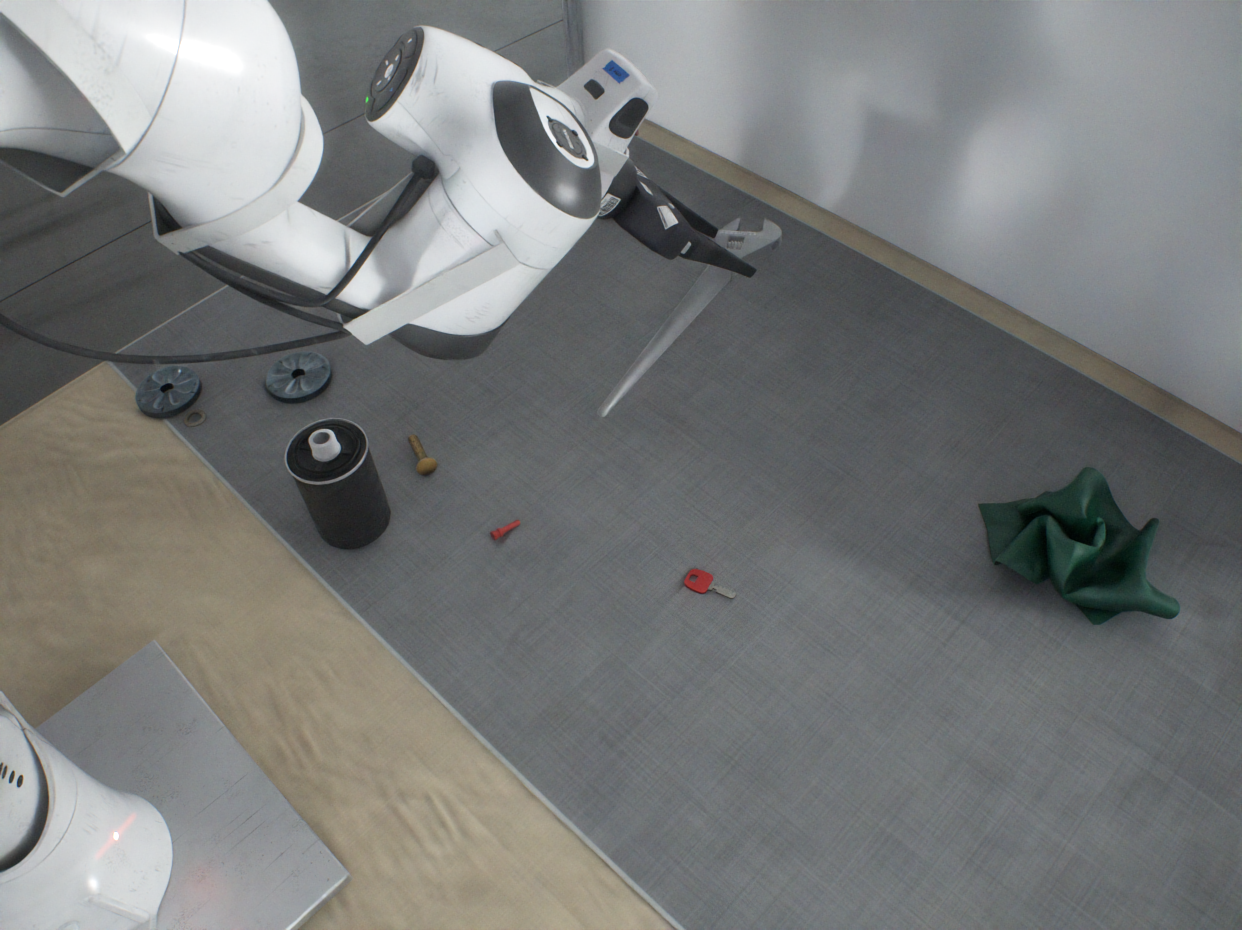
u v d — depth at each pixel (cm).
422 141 62.3
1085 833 81.3
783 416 111.3
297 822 82.5
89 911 71.5
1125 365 114.7
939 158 116.6
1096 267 109.9
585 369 116.6
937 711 88.8
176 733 87.7
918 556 99.3
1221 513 101.4
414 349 67.2
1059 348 117.3
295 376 116.9
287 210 55.0
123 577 100.1
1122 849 80.3
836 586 97.4
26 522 104.8
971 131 111.2
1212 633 92.6
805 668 91.9
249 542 102.5
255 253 54.2
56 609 97.8
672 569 99.1
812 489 104.9
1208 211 96.5
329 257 58.8
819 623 94.9
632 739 88.0
